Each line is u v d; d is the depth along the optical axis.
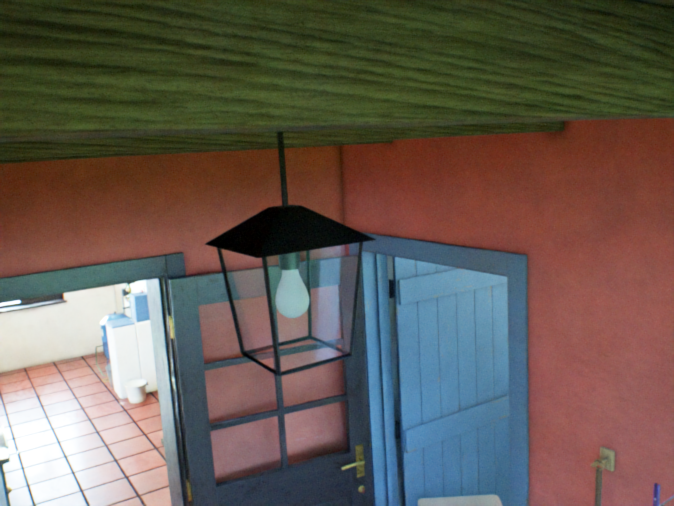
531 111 0.608
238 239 0.988
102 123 0.392
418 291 3.240
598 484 2.018
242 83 0.441
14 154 1.155
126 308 7.908
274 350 0.956
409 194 2.713
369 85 0.500
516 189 2.212
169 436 2.986
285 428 2.948
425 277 3.254
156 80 0.408
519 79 0.594
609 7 0.658
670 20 0.725
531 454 2.327
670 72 0.735
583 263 2.023
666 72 0.731
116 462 5.355
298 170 3.008
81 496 4.810
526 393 2.292
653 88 0.719
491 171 2.299
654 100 0.722
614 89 0.677
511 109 0.592
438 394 3.415
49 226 2.426
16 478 5.123
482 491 3.686
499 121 0.628
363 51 0.494
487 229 2.355
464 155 2.403
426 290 3.267
